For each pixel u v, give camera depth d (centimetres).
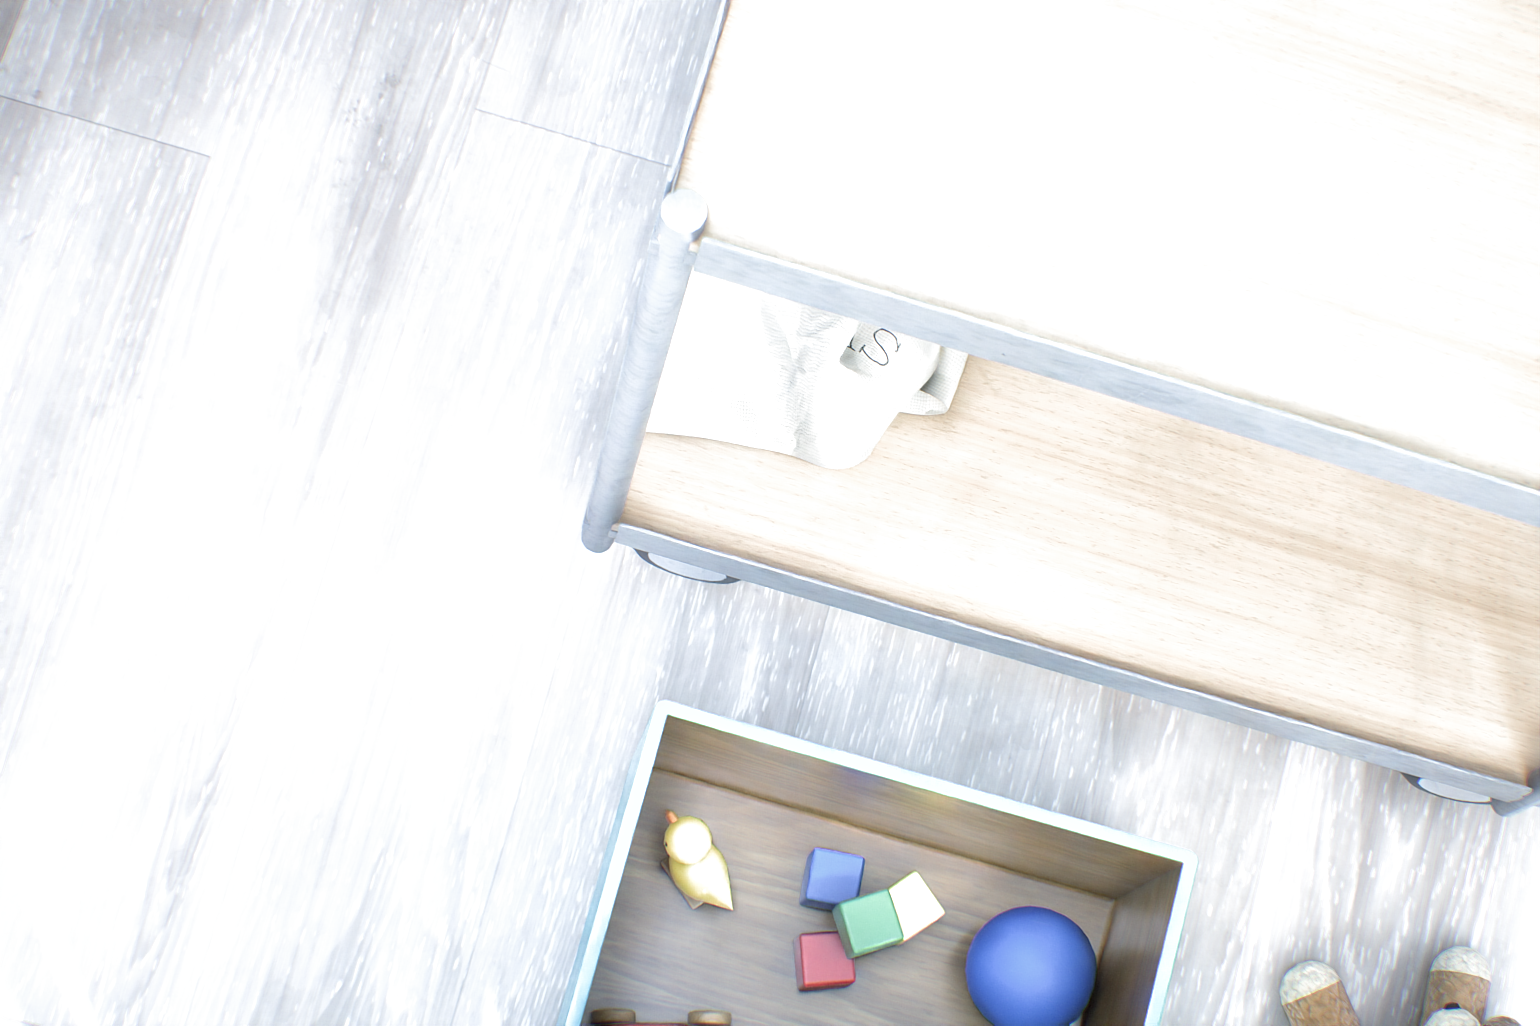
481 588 230.5
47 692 224.0
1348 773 235.4
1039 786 232.0
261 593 228.2
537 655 229.7
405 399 233.6
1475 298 160.0
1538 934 233.9
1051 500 217.1
